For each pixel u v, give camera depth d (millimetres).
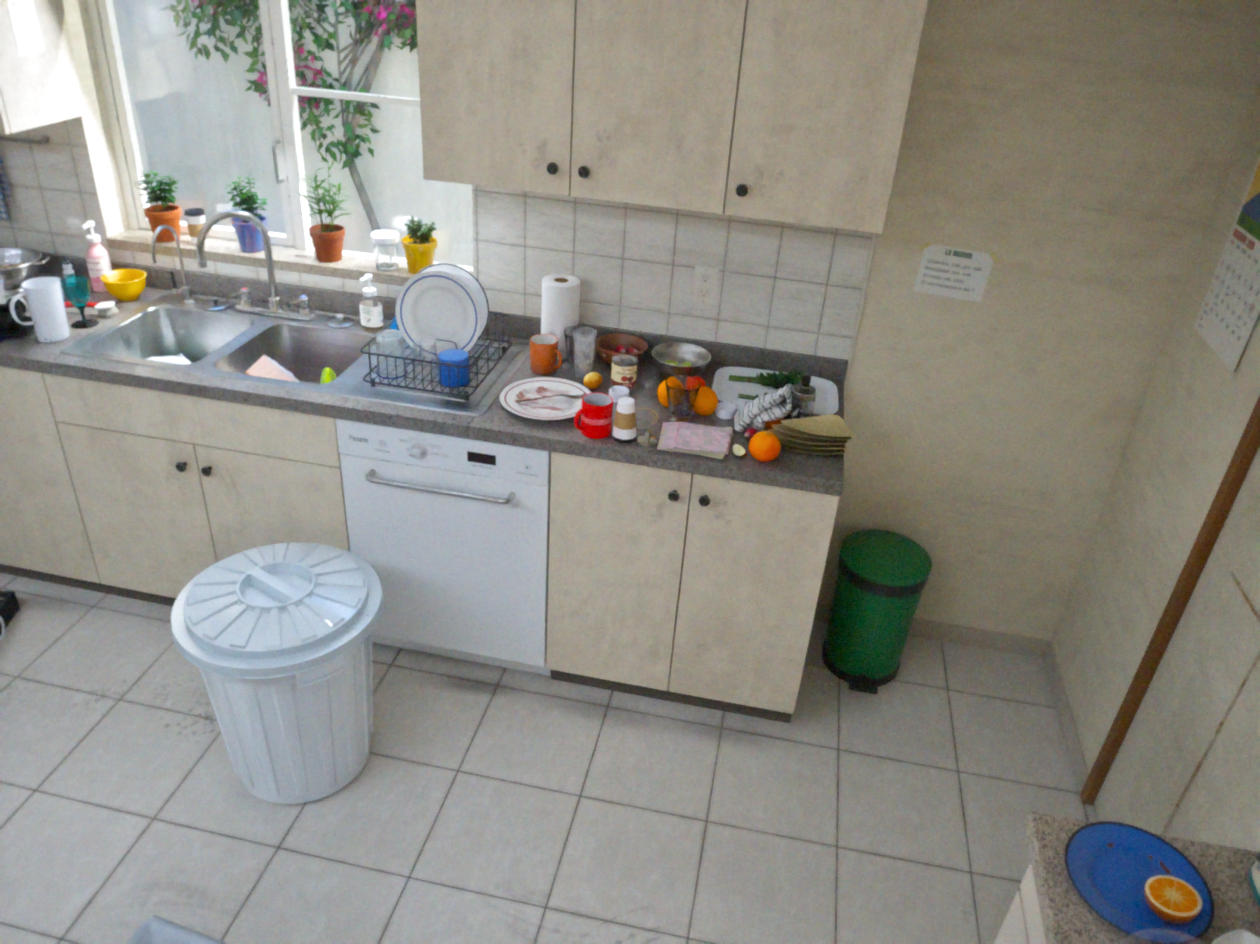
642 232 2722
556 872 2351
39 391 2672
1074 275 2558
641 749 2721
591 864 2378
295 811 2450
